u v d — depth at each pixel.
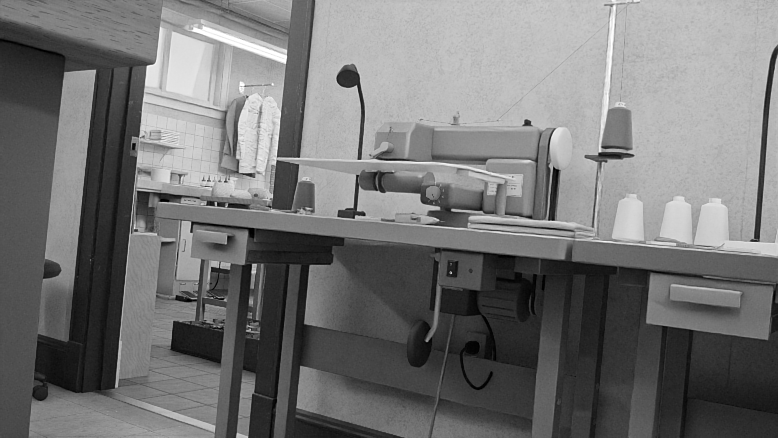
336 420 2.193
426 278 2.066
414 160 1.789
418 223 1.535
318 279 2.276
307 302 2.294
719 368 1.634
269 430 2.315
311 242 1.853
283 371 2.152
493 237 1.330
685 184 1.703
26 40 0.328
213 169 7.188
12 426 0.343
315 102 2.332
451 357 1.894
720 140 1.667
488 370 1.835
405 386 1.963
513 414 1.790
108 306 2.951
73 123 3.045
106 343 2.953
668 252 1.161
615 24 1.763
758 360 1.592
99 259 2.918
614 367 1.763
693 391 1.661
